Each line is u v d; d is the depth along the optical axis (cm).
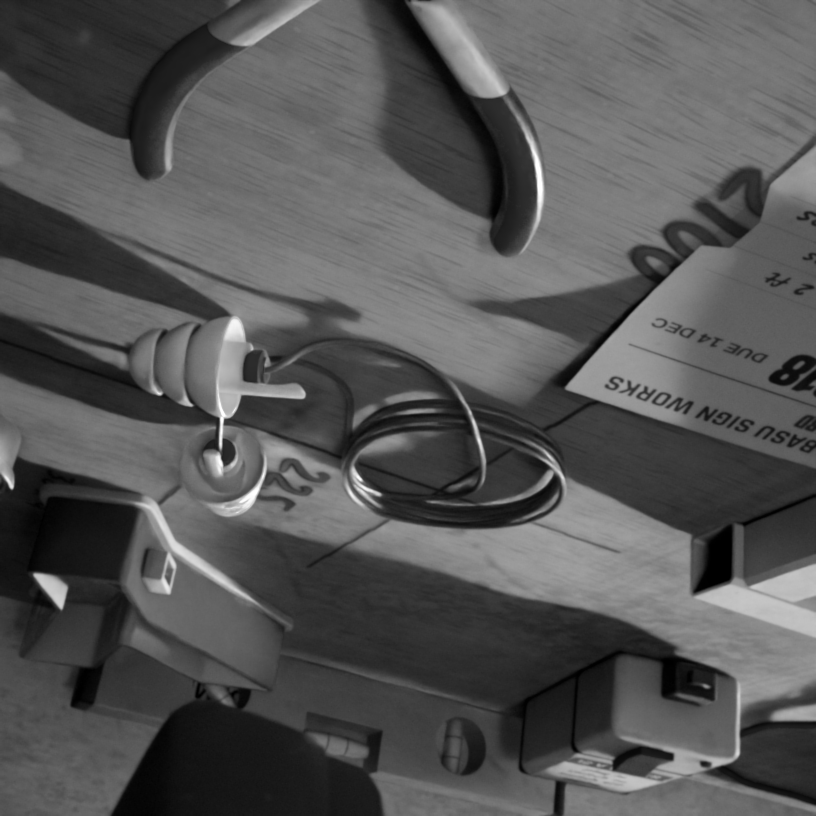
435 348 37.1
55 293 37.4
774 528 43.4
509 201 29.1
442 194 30.4
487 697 71.9
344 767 6.1
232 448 42.5
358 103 27.9
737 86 25.8
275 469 46.9
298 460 45.8
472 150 28.8
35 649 63.5
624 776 65.8
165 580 52.5
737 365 34.9
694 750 59.3
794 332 33.4
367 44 26.2
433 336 36.5
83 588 62.3
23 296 37.8
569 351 36.2
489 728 73.7
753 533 44.4
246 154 30.1
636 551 49.1
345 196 31.1
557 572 52.3
